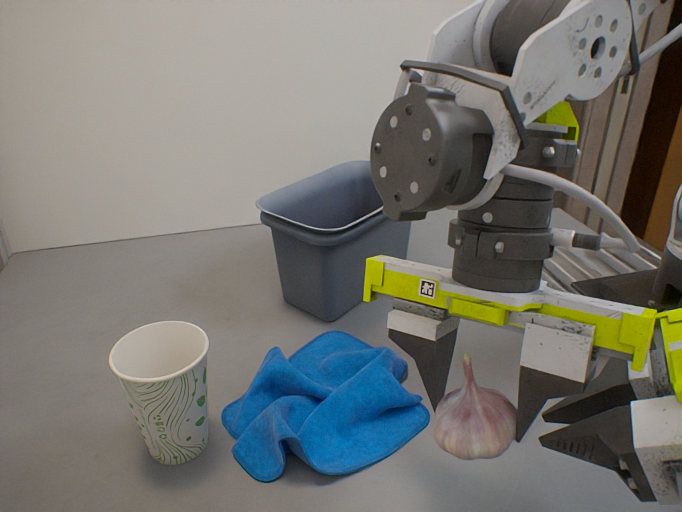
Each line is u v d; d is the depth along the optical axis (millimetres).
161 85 790
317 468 468
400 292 397
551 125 329
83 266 809
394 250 736
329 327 675
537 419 542
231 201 899
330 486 476
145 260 823
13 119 762
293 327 676
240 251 846
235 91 820
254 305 718
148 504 462
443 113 281
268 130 860
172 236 891
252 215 920
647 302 608
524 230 330
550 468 491
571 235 333
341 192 764
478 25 327
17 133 771
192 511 456
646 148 1829
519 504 459
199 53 783
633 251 316
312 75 838
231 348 641
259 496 468
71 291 750
